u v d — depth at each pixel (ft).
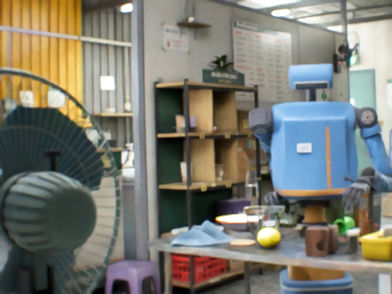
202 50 16.161
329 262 6.236
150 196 14.374
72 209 2.602
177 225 14.976
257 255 6.736
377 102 28.291
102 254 13.842
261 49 18.412
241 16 17.679
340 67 22.462
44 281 2.826
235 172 15.512
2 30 20.055
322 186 9.154
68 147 3.128
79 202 2.637
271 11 24.186
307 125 9.247
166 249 7.494
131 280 13.072
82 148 3.348
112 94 24.252
